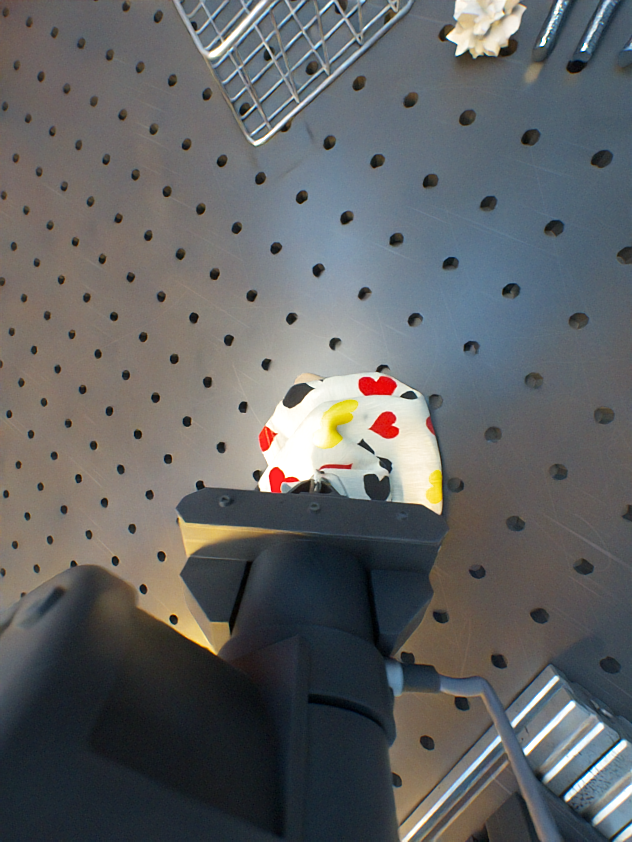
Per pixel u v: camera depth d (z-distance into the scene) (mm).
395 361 235
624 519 198
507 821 180
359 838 57
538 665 211
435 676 103
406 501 230
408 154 229
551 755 189
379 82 234
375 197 237
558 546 206
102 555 335
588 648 202
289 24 255
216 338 284
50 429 355
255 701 57
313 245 253
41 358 357
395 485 232
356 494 195
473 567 233
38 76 346
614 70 191
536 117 204
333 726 69
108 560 332
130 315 315
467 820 194
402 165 230
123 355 319
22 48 351
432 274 226
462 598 225
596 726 178
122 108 310
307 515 110
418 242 228
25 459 370
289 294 261
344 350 247
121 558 327
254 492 119
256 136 266
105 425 329
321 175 249
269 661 66
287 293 261
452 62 218
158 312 304
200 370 290
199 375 291
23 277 362
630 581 195
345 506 116
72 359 342
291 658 64
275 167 262
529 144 215
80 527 344
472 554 222
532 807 77
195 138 285
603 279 195
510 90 208
